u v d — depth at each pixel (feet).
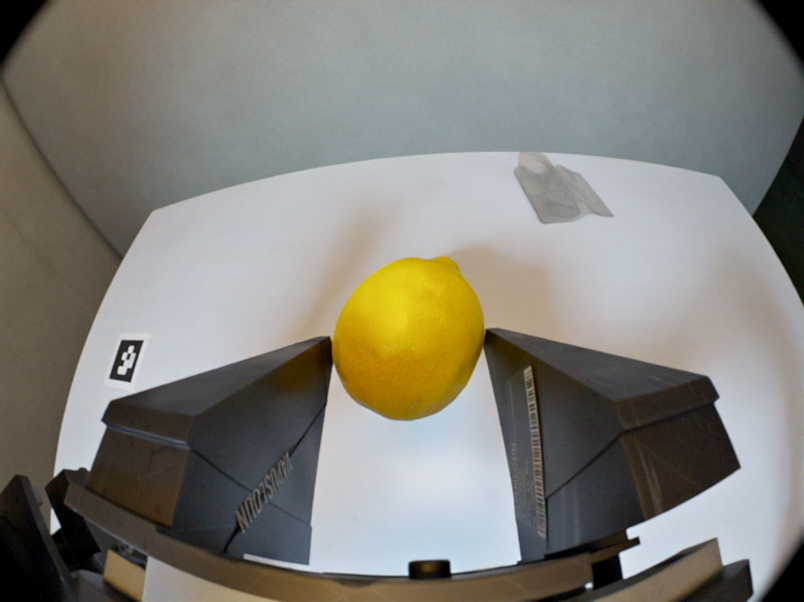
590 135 2.074
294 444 0.262
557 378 0.195
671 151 1.996
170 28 1.227
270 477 0.204
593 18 1.253
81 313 2.572
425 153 2.381
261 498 0.185
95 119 1.622
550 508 0.186
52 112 1.324
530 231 1.174
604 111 1.863
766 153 1.538
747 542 0.351
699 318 0.859
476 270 1.096
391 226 1.264
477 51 1.639
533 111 1.985
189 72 1.583
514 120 2.072
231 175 2.472
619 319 0.918
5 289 1.382
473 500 0.695
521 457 0.259
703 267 0.979
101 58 1.173
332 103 1.997
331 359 0.424
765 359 0.686
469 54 1.664
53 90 1.146
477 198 1.311
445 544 0.637
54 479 0.213
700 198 1.230
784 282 0.837
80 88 1.296
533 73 1.723
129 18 1.008
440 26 1.504
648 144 2.009
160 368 1.009
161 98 1.698
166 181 2.414
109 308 1.252
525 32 1.468
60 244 2.197
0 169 1.073
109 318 1.209
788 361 0.634
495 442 0.775
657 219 1.157
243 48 1.531
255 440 0.193
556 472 0.183
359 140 2.279
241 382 0.200
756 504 0.415
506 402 0.317
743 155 1.708
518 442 0.271
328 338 0.416
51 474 1.589
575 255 1.087
